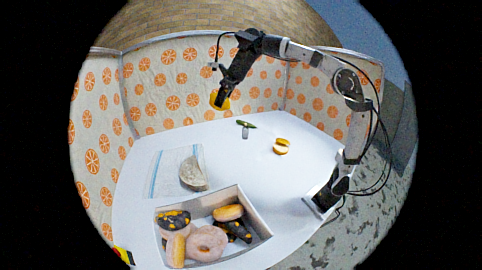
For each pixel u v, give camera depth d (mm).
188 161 425
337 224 649
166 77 560
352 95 127
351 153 176
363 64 292
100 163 161
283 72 969
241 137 689
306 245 569
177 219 168
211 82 737
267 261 148
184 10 385
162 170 414
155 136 658
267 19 731
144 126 619
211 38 557
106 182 167
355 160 169
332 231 598
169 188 343
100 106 183
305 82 831
